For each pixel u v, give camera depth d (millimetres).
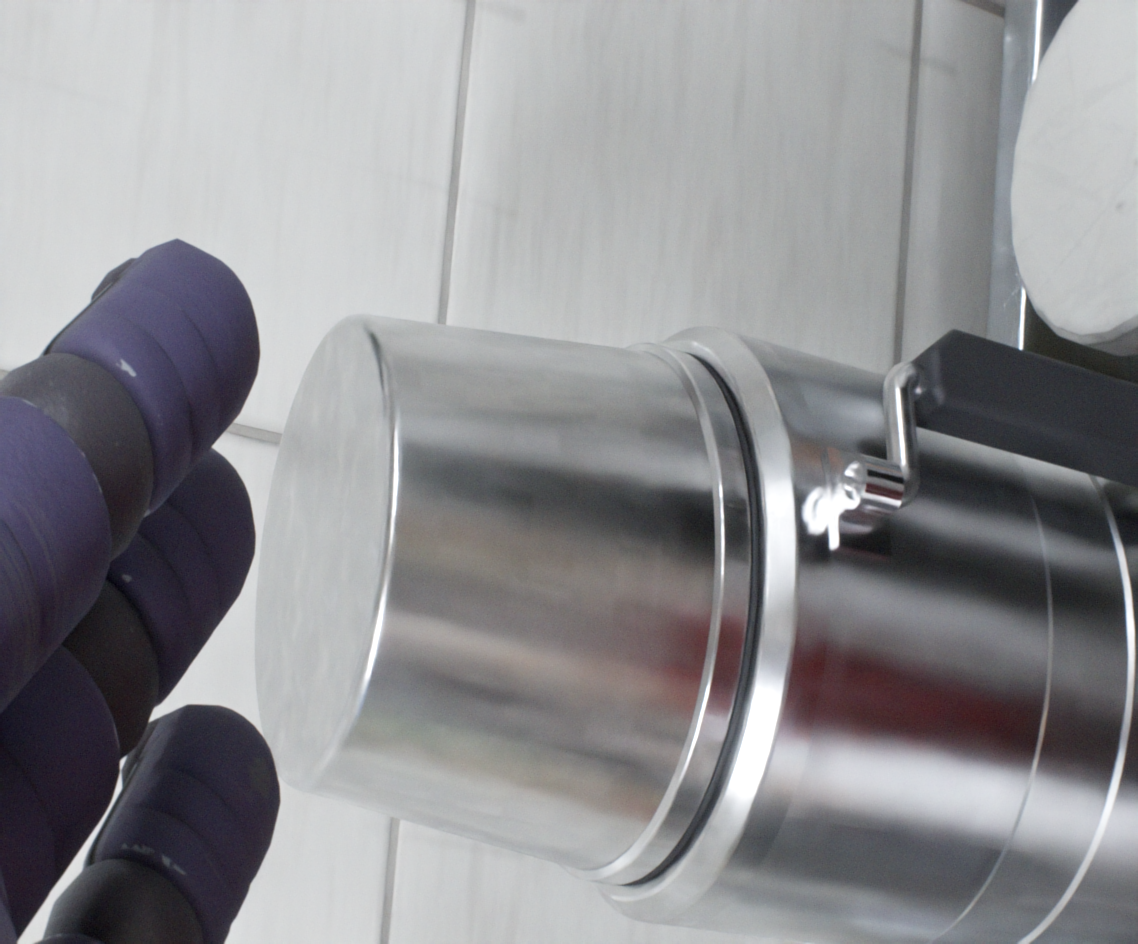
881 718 370
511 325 534
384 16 524
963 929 406
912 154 603
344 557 356
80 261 481
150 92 493
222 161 500
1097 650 394
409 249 522
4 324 472
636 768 362
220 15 503
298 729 366
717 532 363
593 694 354
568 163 546
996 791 385
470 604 344
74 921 177
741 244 571
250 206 503
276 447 501
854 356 586
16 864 158
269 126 507
